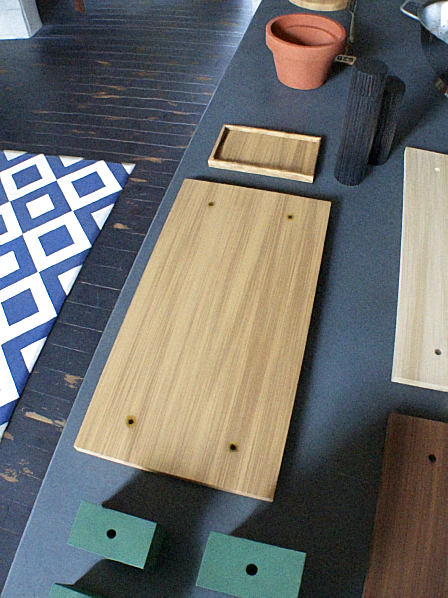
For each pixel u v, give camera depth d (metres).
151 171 1.941
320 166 0.685
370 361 0.517
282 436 0.461
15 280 1.656
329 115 0.753
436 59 0.713
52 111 2.214
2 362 1.480
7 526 1.208
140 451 0.456
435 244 0.588
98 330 1.542
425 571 0.388
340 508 0.435
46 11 2.898
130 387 0.493
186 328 0.529
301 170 0.674
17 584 0.399
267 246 0.588
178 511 0.438
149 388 0.492
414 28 0.931
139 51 2.493
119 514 0.391
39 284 1.642
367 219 0.628
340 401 0.494
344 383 0.505
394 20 0.950
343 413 0.487
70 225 1.787
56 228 1.782
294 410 0.490
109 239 1.748
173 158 1.979
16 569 0.406
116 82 2.325
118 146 2.037
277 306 0.541
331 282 0.575
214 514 0.436
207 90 2.249
